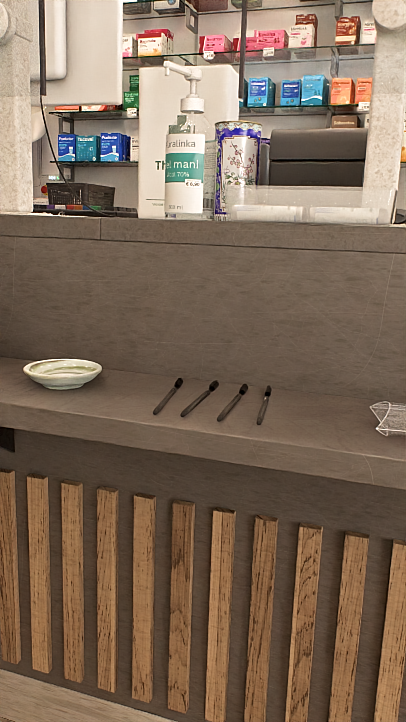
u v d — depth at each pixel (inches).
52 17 44.03
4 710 42.46
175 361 33.36
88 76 45.25
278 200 37.58
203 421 26.09
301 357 31.10
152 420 25.99
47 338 35.67
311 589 32.83
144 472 35.32
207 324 32.36
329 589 33.05
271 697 35.51
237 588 34.84
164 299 32.87
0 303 36.24
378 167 32.44
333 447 23.52
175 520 34.69
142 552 35.81
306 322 30.67
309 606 33.06
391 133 31.92
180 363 33.29
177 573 35.32
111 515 36.00
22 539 39.14
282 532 33.29
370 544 31.83
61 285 34.70
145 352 33.83
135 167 129.97
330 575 32.88
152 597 36.44
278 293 30.84
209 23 119.52
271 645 34.85
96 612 38.38
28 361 35.96
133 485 35.73
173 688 36.98
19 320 36.04
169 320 33.01
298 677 34.11
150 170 44.16
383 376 29.98
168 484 34.97
